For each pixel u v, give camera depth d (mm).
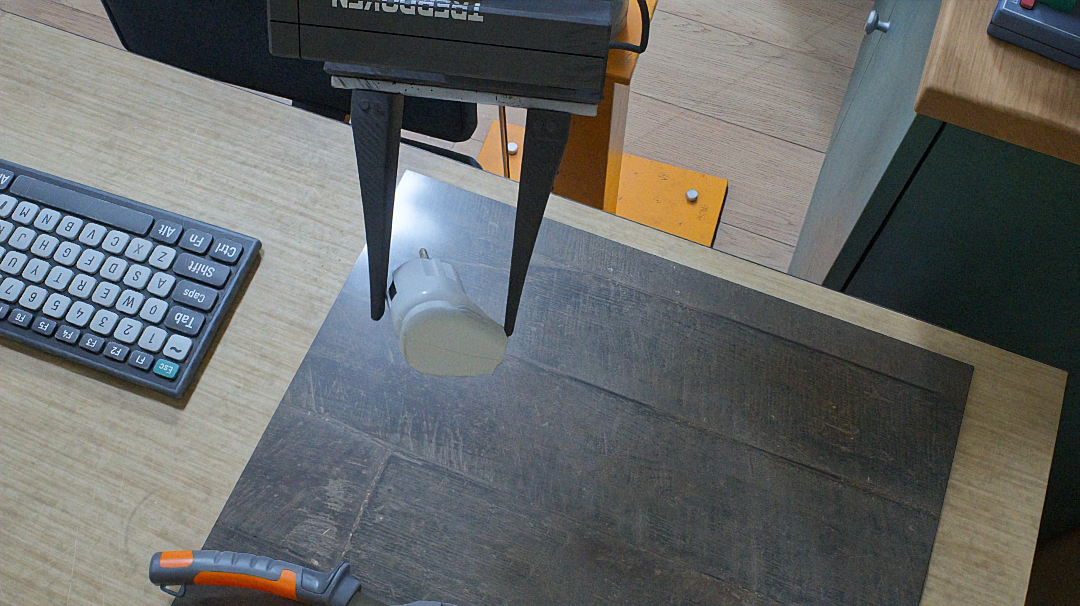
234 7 941
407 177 699
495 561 581
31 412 627
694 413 620
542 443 613
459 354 433
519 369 634
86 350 633
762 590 572
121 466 610
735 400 623
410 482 603
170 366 624
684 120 1618
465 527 590
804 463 605
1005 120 584
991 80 585
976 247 711
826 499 595
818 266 933
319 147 713
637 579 576
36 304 645
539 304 654
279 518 594
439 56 345
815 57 1674
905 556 579
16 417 625
